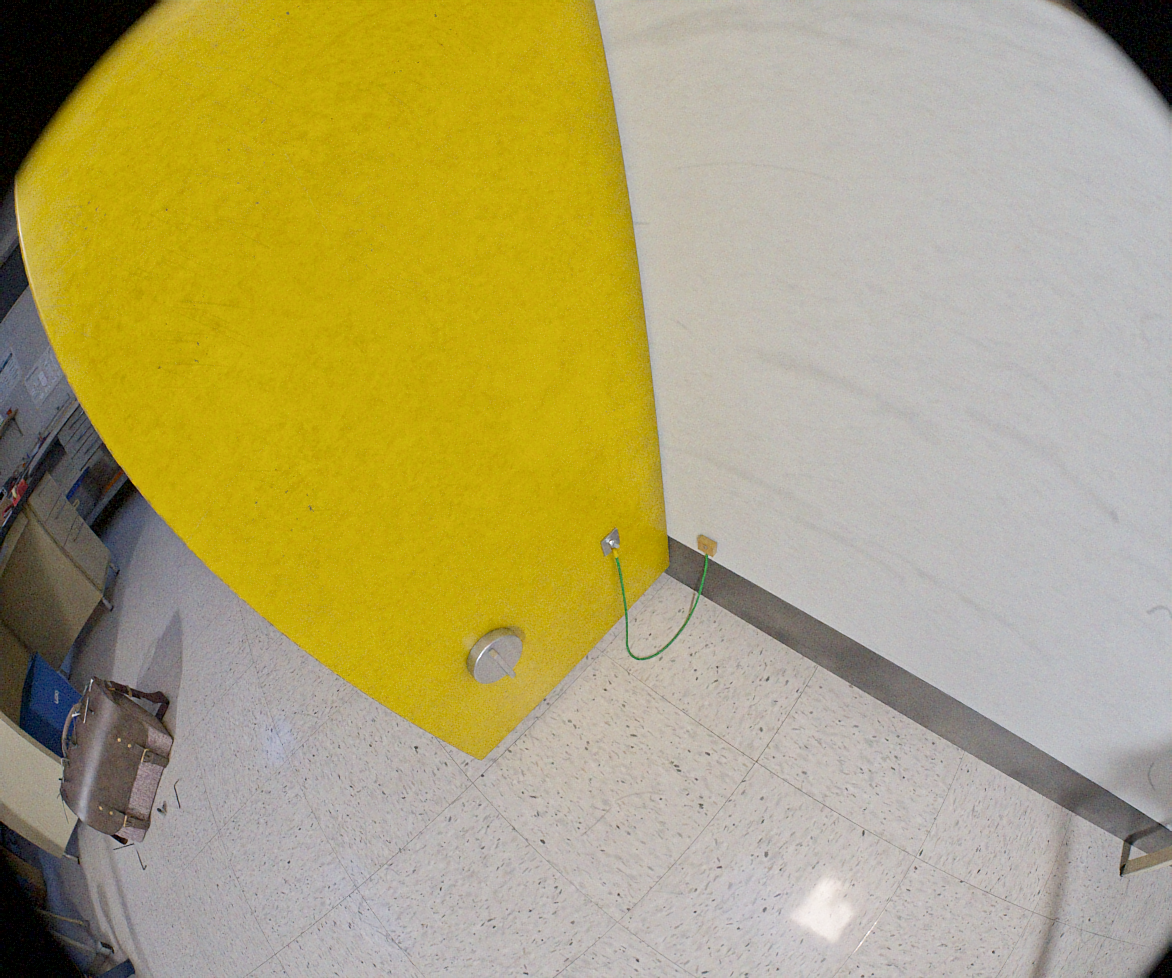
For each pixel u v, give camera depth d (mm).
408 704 411
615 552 584
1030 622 301
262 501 223
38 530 564
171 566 1086
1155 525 146
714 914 409
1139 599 177
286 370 203
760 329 357
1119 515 177
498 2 135
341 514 277
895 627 465
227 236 132
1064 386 179
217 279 141
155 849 394
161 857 386
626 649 702
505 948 396
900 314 255
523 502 423
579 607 593
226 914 349
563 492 463
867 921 347
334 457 256
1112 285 106
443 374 295
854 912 363
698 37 175
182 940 245
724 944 376
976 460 275
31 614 530
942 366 254
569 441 434
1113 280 103
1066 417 190
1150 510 147
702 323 396
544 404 386
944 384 262
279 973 292
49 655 627
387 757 611
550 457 424
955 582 359
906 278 232
